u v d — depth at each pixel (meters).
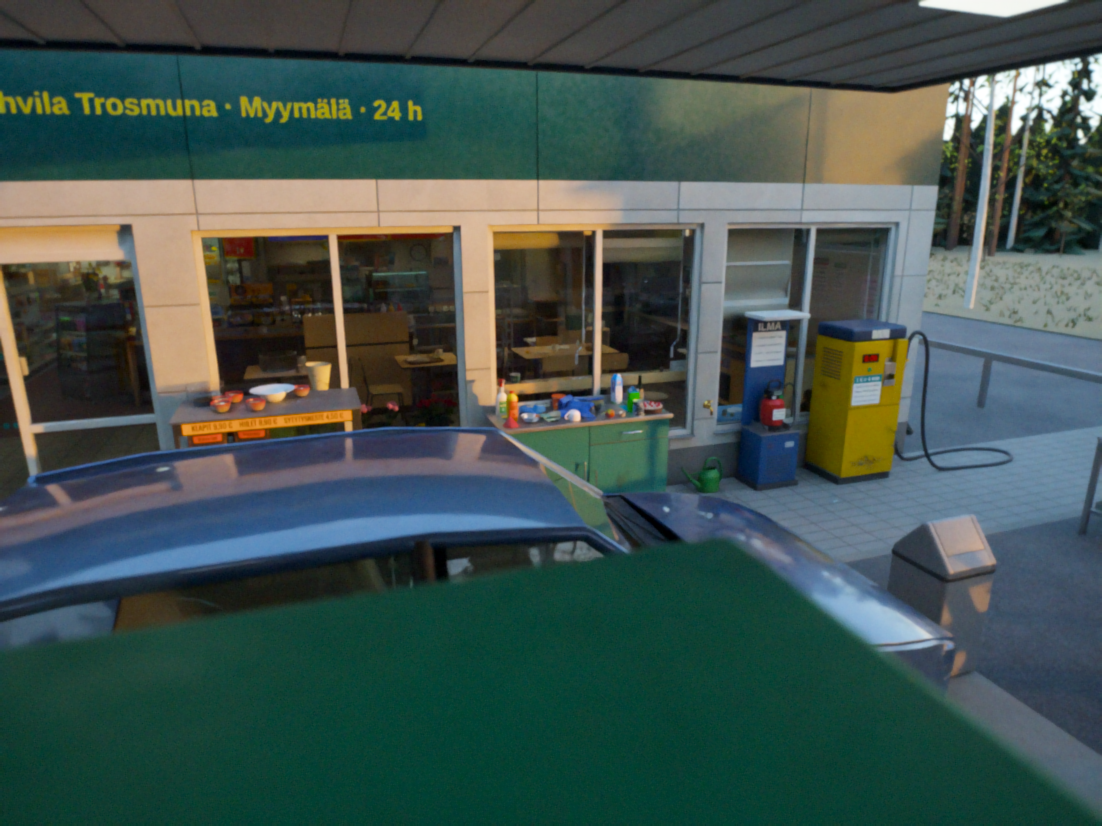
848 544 5.337
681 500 3.901
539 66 3.532
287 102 4.771
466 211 5.337
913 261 6.733
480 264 5.463
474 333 5.589
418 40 2.985
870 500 6.145
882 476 6.631
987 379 8.922
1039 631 4.191
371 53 3.272
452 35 2.958
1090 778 3.078
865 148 6.251
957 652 3.737
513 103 5.229
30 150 4.389
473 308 5.535
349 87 4.864
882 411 6.400
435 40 3.041
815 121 6.031
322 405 4.889
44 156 4.420
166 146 4.617
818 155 6.124
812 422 6.744
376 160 5.041
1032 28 2.802
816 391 6.649
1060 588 4.668
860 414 6.329
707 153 5.803
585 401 5.984
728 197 5.962
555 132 5.379
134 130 4.537
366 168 5.034
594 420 5.513
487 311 5.576
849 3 2.502
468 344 5.597
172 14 2.565
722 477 6.686
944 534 3.648
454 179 5.240
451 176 5.228
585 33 2.942
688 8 2.578
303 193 4.949
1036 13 2.584
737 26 2.830
